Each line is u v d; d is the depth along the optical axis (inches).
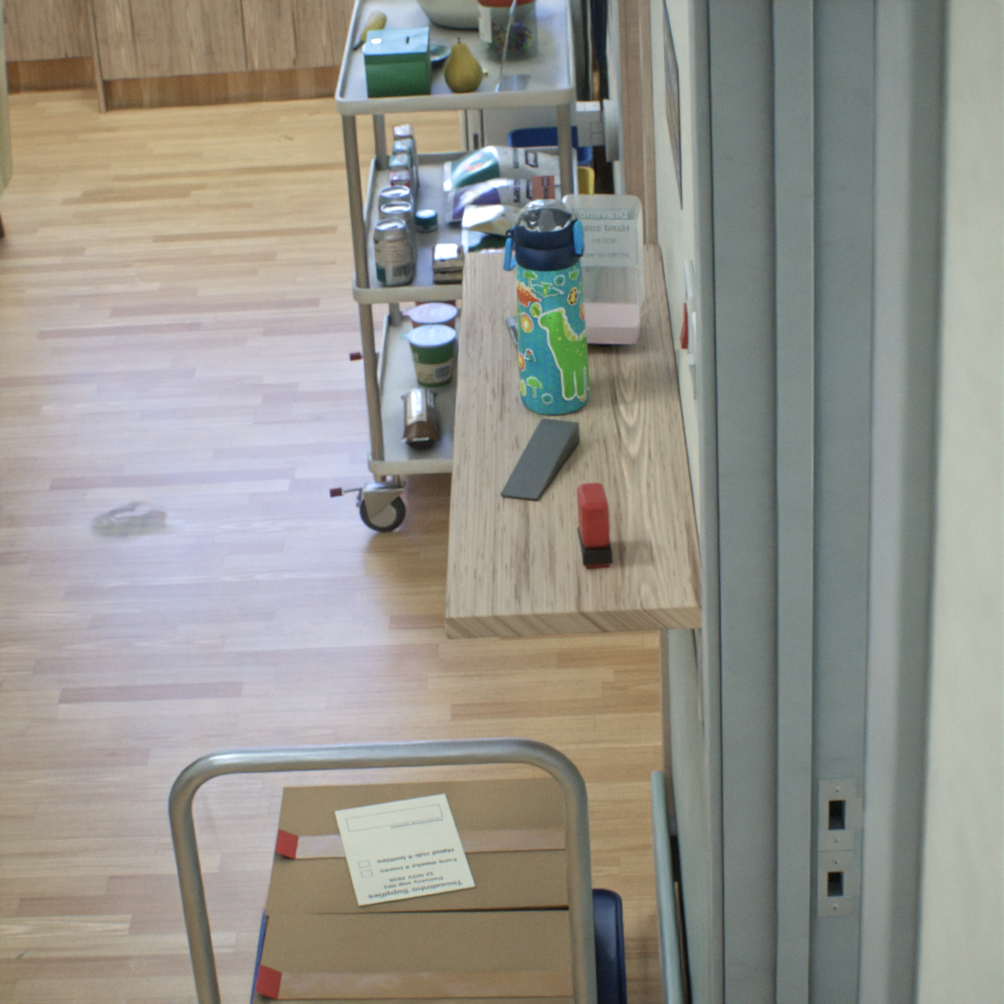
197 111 273.86
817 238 73.28
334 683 167.19
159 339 219.26
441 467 181.01
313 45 271.25
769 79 70.93
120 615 176.79
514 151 194.12
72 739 162.76
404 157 188.09
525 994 112.43
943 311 28.34
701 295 74.46
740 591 79.09
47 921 145.40
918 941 32.89
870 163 72.13
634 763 156.79
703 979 104.52
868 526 78.21
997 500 25.22
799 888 84.14
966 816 28.24
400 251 175.14
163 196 250.87
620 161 196.49
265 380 210.37
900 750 31.34
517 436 100.65
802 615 78.95
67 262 236.68
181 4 269.05
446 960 115.01
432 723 162.19
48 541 187.21
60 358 216.92
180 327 221.31
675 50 92.41
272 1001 112.97
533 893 120.46
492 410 102.89
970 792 27.87
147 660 171.13
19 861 150.90
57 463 198.77
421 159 198.45
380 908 120.04
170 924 144.60
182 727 163.37
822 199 72.69
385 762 95.79
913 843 32.04
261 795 155.92
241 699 166.04
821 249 73.45
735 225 73.11
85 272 234.16
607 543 90.41
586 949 100.11
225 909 145.63
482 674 167.16
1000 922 26.04
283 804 128.32
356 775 157.34
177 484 194.31
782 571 78.18
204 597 178.41
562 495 95.95
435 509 188.25
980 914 27.42
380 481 182.03
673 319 106.99
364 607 175.90
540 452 97.78
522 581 90.28
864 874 35.12
